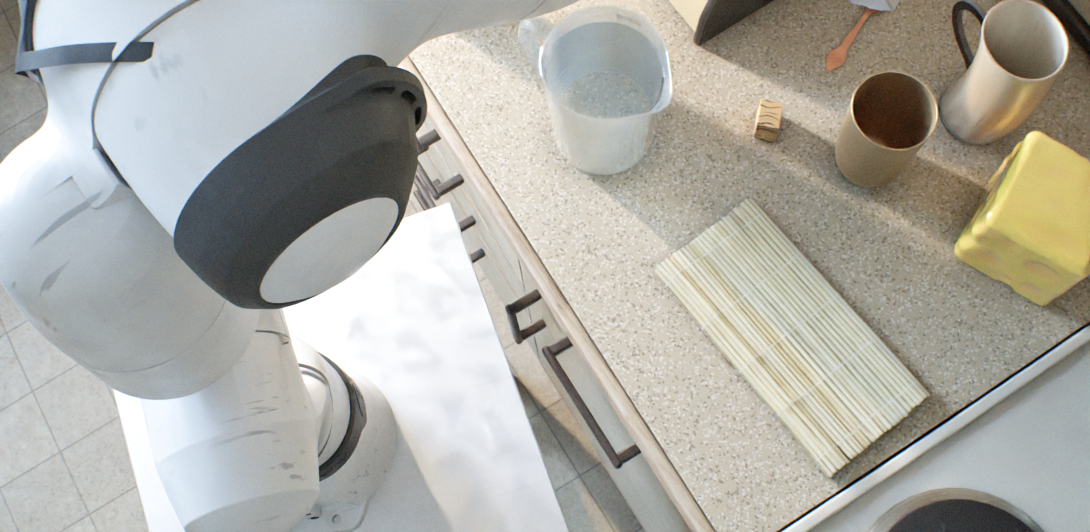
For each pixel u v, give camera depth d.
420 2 0.451
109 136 0.449
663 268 1.016
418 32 0.468
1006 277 0.991
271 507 0.703
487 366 1.098
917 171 1.044
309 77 0.431
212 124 0.423
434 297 1.121
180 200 0.433
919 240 1.024
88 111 0.454
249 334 0.640
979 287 1.009
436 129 1.109
